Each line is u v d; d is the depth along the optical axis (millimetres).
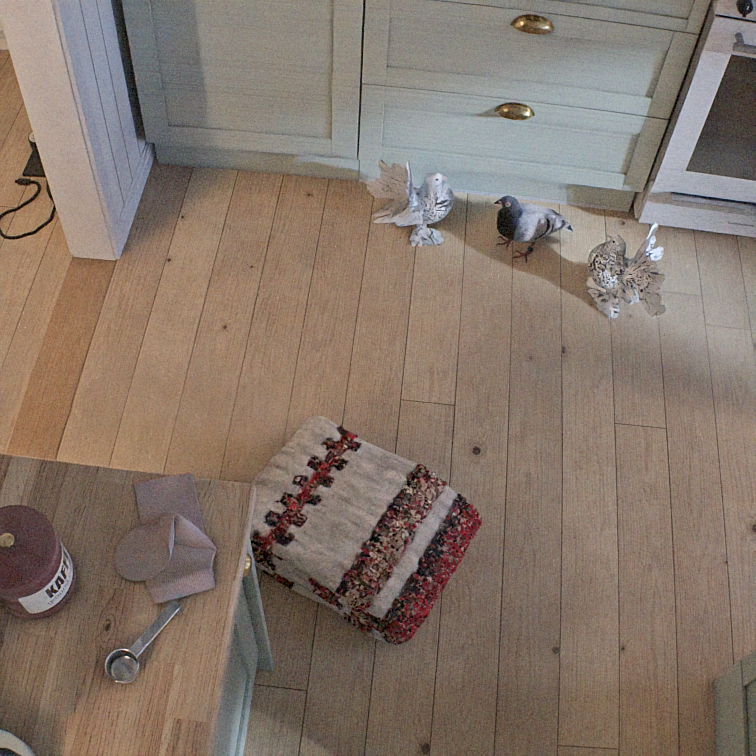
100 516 1267
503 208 2566
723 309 2657
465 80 2410
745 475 2370
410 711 2017
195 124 2629
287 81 2474
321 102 2527
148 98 2548
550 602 2167
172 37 2376
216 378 2452
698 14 2156
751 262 2761
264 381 2454
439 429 2403
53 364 2445
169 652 1172
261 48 2388
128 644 1174
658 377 2520
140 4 2283
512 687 2055
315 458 2128
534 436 2405
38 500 1274
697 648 2117
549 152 2600
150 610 1200
